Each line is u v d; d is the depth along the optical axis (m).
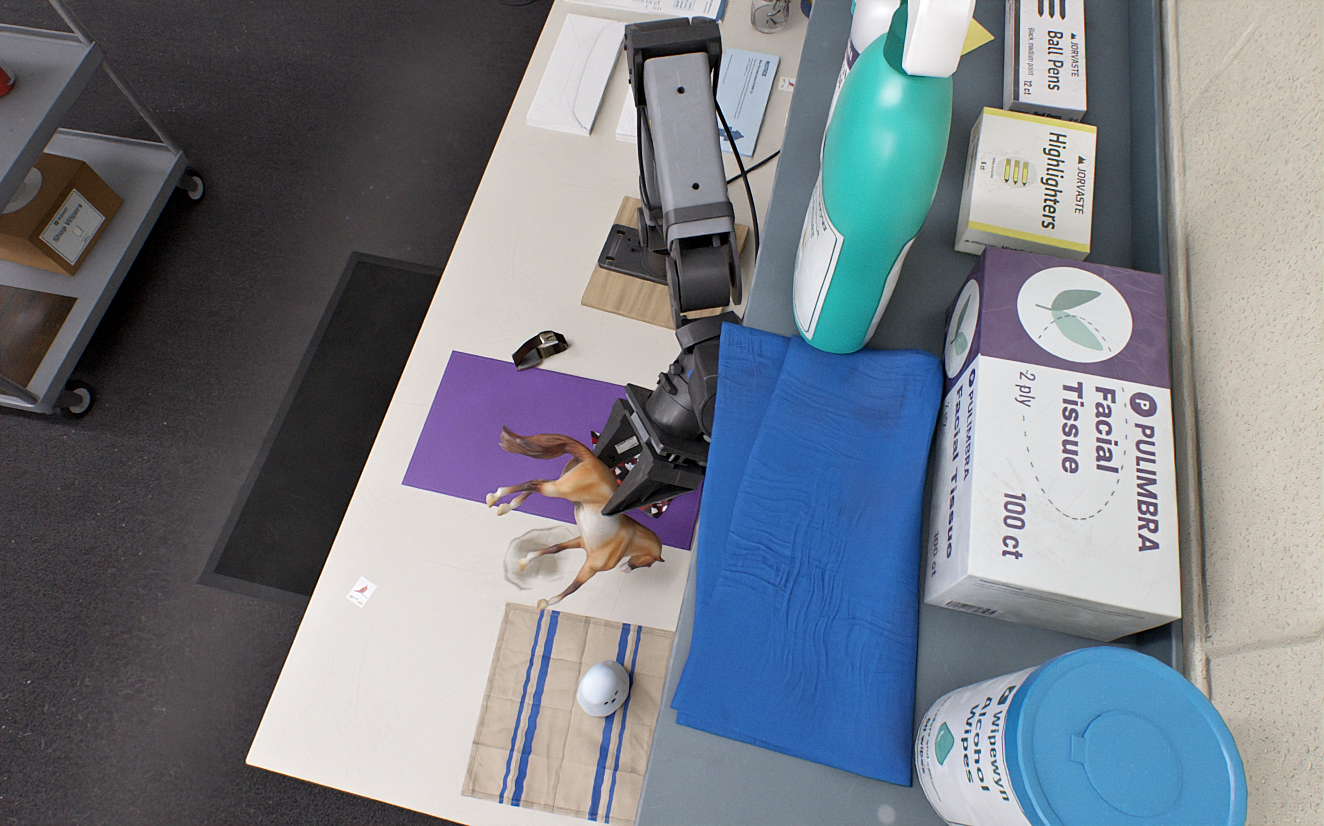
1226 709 0.436
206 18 2.545
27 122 1.709
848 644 0.510
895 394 0.577
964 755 0.401
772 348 0.603
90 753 1.650
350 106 2.378
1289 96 0.492
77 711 1.684
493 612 0.969
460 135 2.324
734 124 1.273
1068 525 0.457
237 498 1.872
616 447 0.845
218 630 1.749
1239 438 0.472
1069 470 0.471
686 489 0.809
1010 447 0.478
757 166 1.241
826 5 0.756
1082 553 0.451
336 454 1.906
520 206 1.222
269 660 1.721
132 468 1.910
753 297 0.624
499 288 1.161
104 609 1.772
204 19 2.543
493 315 1.142
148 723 1.672
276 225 2.201
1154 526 0.456
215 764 1.637
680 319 0.730
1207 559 0.479
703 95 0.731
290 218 2.210
